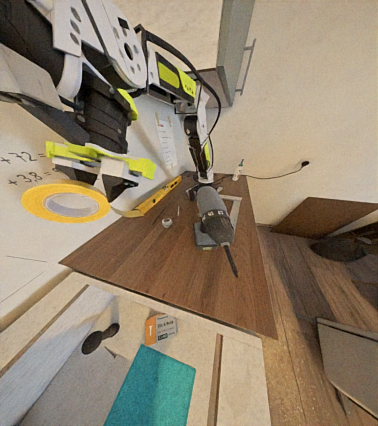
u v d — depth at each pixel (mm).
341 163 725
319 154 714
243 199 597
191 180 842
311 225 1199
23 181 221
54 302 260
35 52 85
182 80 191
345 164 724
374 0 352
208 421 495
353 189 840
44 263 285
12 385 259
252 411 157
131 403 313
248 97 586
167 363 367
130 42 119
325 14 385
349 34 402
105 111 132
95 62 124
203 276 276
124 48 122
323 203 991
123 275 279
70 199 299
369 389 438
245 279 270
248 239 372
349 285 933
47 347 308
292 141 693
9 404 264
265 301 235
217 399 166
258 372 183
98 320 453
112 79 136
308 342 680
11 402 266
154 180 637
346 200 923
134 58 127
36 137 221
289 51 455
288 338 694
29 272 264
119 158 152
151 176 165
